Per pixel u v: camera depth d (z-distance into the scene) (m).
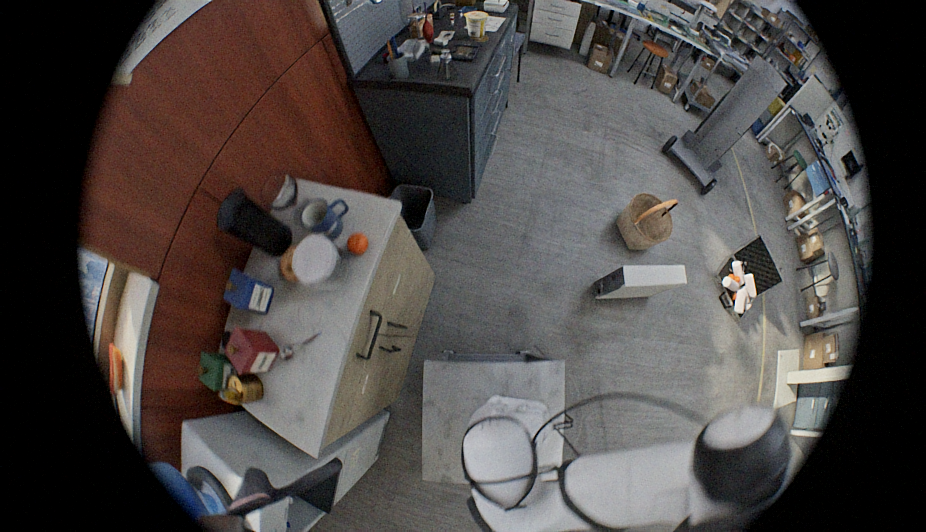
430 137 1.004
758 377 1.045
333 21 0.555
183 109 0.283
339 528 0.782
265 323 0.511
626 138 1.812
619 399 1.125
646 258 1.431
